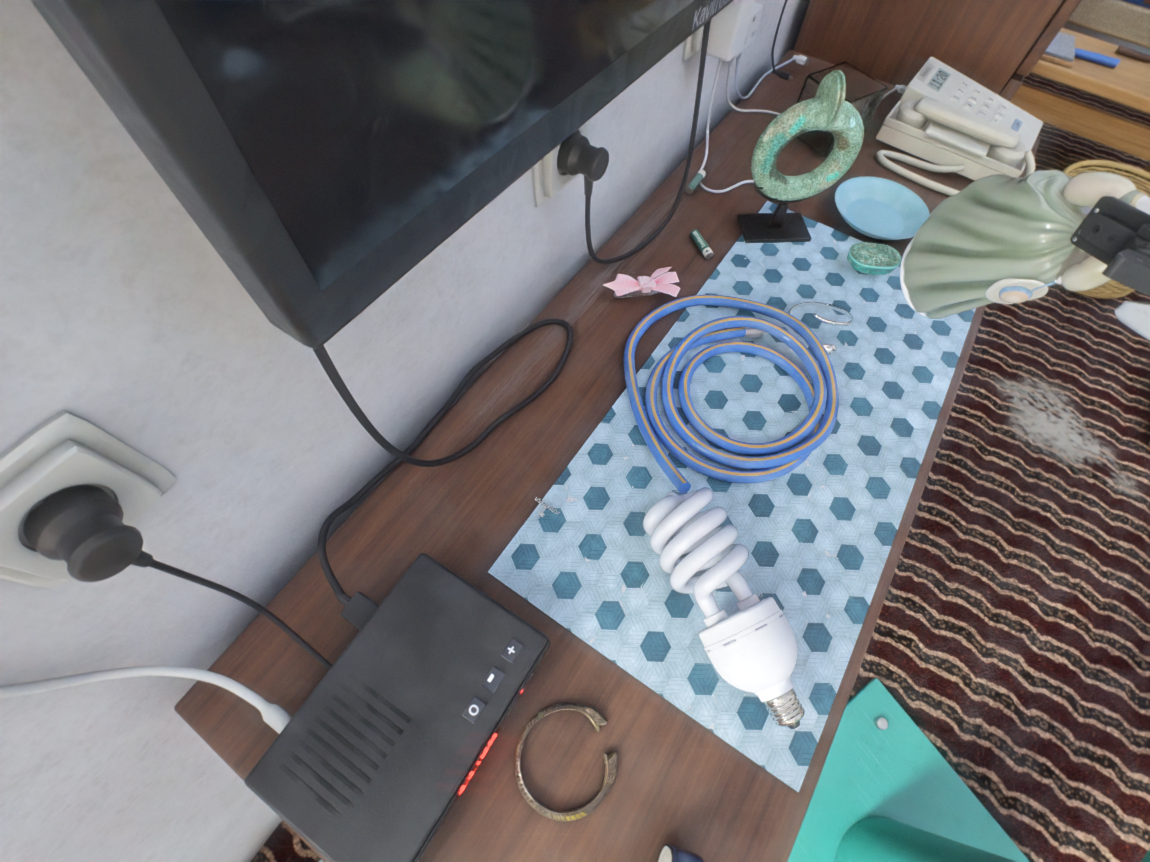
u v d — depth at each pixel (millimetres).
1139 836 756
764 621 342
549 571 417
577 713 370
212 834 574
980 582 944
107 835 412
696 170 682
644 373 515
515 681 347
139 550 249
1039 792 784
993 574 952
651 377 500
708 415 493
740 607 380
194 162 135
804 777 354
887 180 651
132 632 331
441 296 434
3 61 162
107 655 322
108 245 214
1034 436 1103
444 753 325
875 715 822
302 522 429
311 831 303
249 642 386
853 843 711
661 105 606
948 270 403
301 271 180
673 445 463
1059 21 687
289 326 194
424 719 334
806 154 708
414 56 174
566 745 360
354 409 317
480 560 422
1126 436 1110
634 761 357
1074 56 1347
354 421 420
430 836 307
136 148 205
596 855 330
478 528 435
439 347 471
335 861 297
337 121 162
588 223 515
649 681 379
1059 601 930
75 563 225
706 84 691
